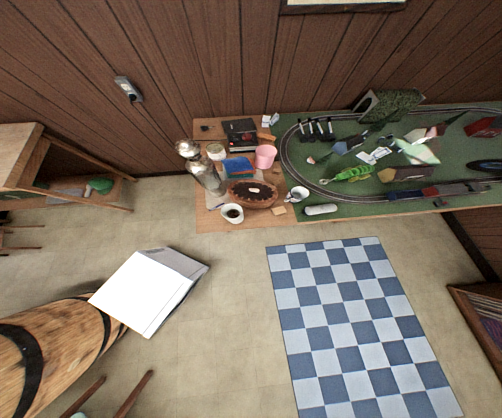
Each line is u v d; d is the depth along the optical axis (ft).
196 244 4.302
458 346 3.474
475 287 3.645
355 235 4.443
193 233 4.423
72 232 4.401
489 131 2.570
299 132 2.655
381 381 3.220
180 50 1.846
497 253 3.773
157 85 2.227
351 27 1.784
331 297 3.811
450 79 2.584
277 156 2.462
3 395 1.634
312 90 2.544
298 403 3.082
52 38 1.639
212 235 4.405
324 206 1.835
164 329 3.545
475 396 3.159
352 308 3.724
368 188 2.288
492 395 3.167
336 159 2.495
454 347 3.466
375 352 3.404
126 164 4.269
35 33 1.591
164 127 3.044
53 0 1.395
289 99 2.675
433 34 1.928
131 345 3.427
